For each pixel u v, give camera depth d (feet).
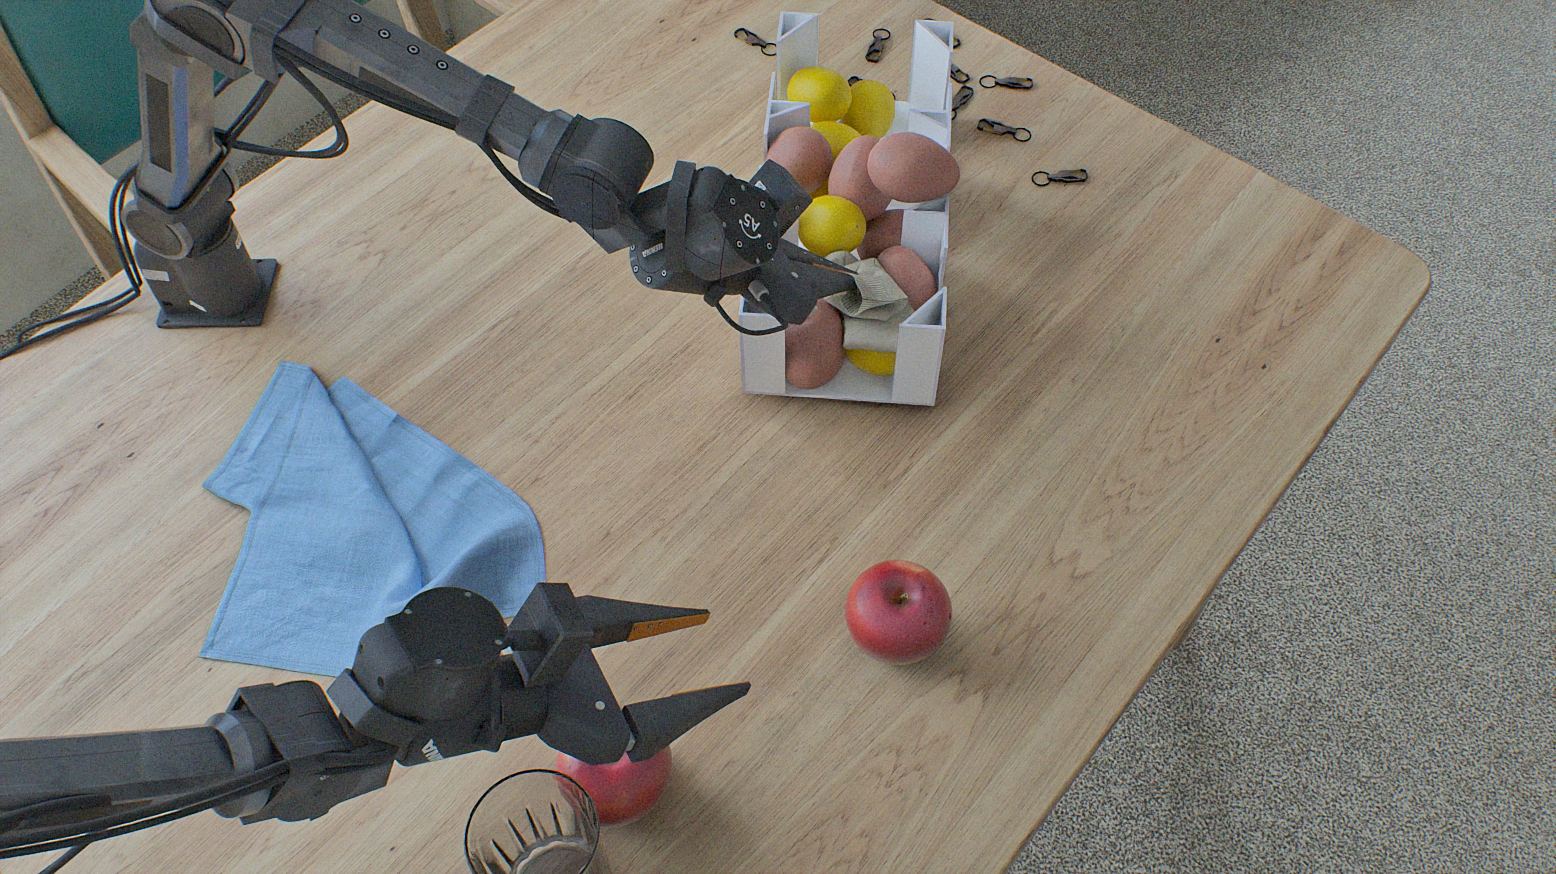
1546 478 6.719
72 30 4.776
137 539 3.559
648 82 4.633
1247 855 5.599
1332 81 8.440
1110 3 8.844
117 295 4.047
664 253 3.154
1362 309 4.091
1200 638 6.182
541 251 4.175
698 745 3.255
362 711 2.374
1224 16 8.790
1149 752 5.860
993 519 3.637
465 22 7.918
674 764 3.227
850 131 4.214
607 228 3.081
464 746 2.592
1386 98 8.360
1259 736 5.908
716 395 3.865
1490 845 5.613
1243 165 4.444
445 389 3.862
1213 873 5.555
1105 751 5.860
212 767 2.235
